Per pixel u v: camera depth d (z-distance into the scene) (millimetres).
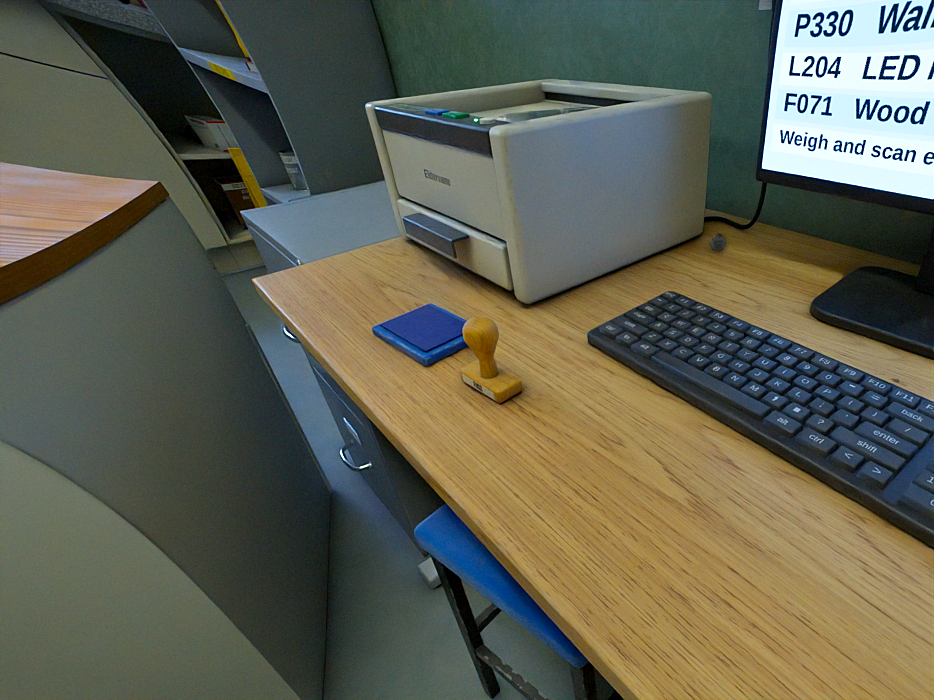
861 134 556
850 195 594
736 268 726
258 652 803
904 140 532
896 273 665
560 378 522
